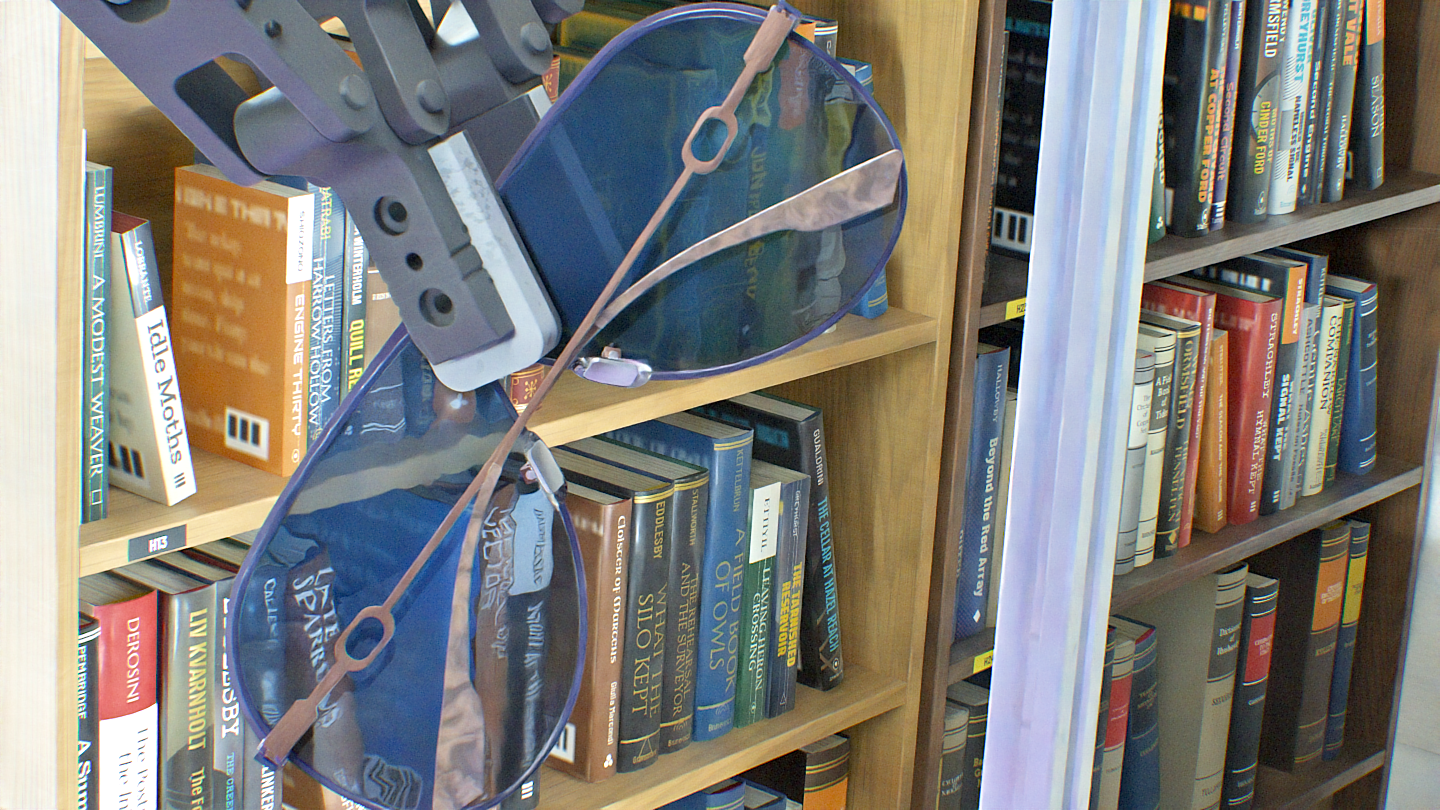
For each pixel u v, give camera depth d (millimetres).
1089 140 703
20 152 1734
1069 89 705
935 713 2559
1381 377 3221
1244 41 2810
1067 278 719
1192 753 3039
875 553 2516
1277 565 3176
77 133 1720
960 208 2425
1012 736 747
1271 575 3182
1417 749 3305
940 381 2456
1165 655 3040
